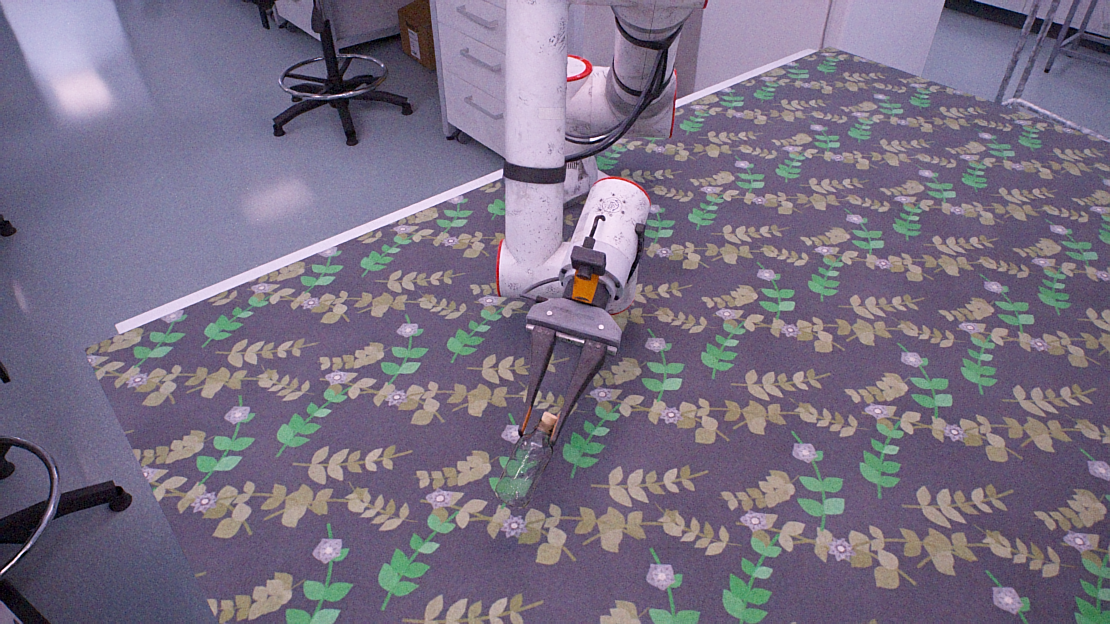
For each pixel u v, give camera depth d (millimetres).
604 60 2547
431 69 3607
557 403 955
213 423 925
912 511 830
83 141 3036
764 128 1567
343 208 2641
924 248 1229
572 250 776
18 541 1395
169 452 888
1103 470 874
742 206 1326
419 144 3019
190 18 4207
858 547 794
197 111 3256
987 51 3883
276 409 944
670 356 1024
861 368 1008
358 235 1253
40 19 4210
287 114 3051
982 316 1094
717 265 1188
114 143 3022
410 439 907
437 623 727
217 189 2740
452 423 928
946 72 3652
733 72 2340
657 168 1430
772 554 788
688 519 821
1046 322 1084
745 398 964
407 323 1074
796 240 1244
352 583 759
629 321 1081
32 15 4266
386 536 802
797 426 927
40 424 1850
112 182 2778
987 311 1103
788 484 858
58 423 1853
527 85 872
